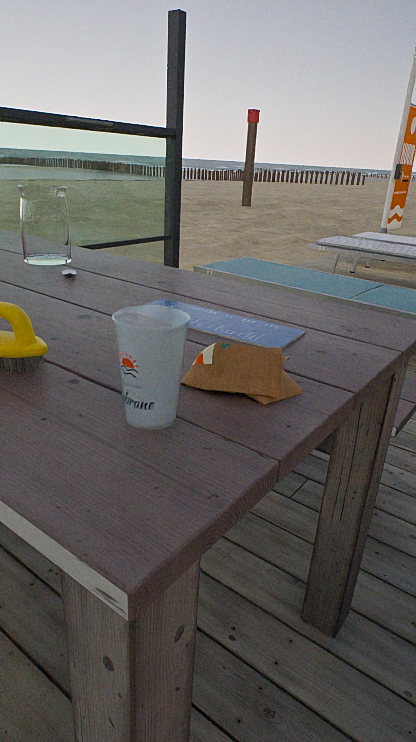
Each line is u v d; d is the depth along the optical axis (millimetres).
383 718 982
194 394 585
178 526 374
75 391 575
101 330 778
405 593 1276
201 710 981
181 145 3154
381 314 952
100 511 385
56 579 1256
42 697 984
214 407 557
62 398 557
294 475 1735
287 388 592
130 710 419
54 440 475
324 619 1141
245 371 577
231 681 1035
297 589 1269
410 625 1187
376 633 1161
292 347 753
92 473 430
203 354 603
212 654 1089
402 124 5889
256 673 1054
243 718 967
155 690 441
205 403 565
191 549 366
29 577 1258
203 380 590
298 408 566
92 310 883
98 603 397
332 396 600
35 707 966
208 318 854
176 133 3088
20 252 1325
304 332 817
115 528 368
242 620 1174
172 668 458
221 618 1176
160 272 1190
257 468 450
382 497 1646
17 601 1190
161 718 469
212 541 392
